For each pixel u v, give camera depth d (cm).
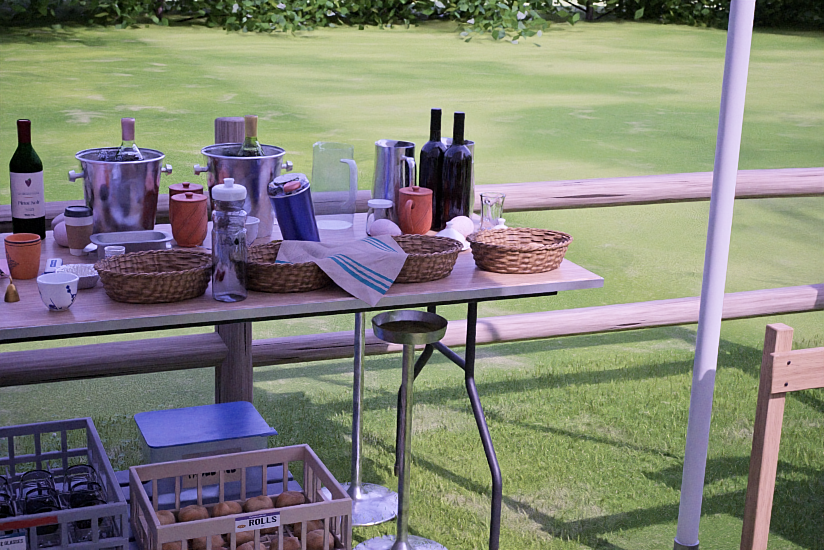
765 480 276.2
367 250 267.5
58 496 280.4
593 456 371.0
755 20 2420.3
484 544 314.9
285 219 285.3
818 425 399.2
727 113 267.5
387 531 319.9
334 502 275.1
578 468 359.3
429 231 317.6
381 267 263.2
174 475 293.0
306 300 254.6
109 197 286.1
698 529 295.3
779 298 421.8
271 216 305.1
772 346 268.3
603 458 368.0
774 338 267.4
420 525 323.8
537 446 375.1
